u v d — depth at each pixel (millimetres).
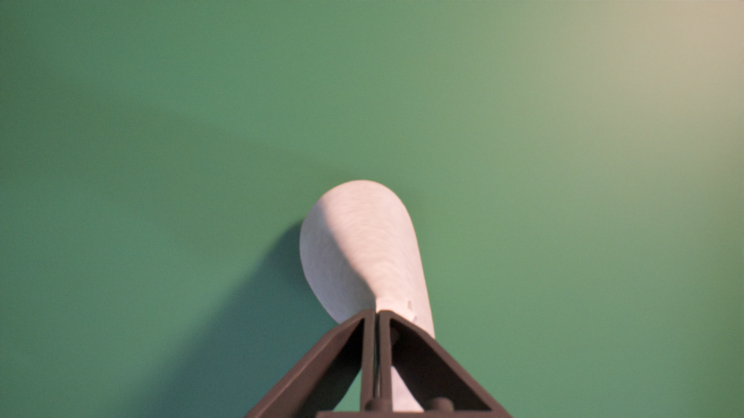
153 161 338
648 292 312
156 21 353
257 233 327
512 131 331
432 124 334
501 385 307
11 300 327
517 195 324
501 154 329
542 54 338
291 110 339
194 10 353
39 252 331
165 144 339
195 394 313
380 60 342
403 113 336
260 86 343
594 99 332
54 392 317
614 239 318
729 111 327
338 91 340
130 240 330
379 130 335
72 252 330
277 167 333
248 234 327
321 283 219
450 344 312
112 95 346
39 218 335
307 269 275
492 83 336
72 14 356
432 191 327
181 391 314
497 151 329
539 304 313
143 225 331
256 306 320
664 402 302
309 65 343
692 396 302
